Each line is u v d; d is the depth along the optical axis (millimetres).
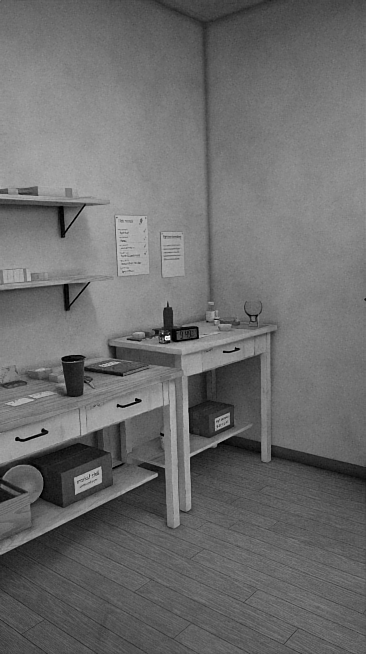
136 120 3052
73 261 2794
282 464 3415
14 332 2563
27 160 2545
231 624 2002
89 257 2872
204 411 3339
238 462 3468
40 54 2554
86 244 2850
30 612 2102
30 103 2534
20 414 1975
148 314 3247
